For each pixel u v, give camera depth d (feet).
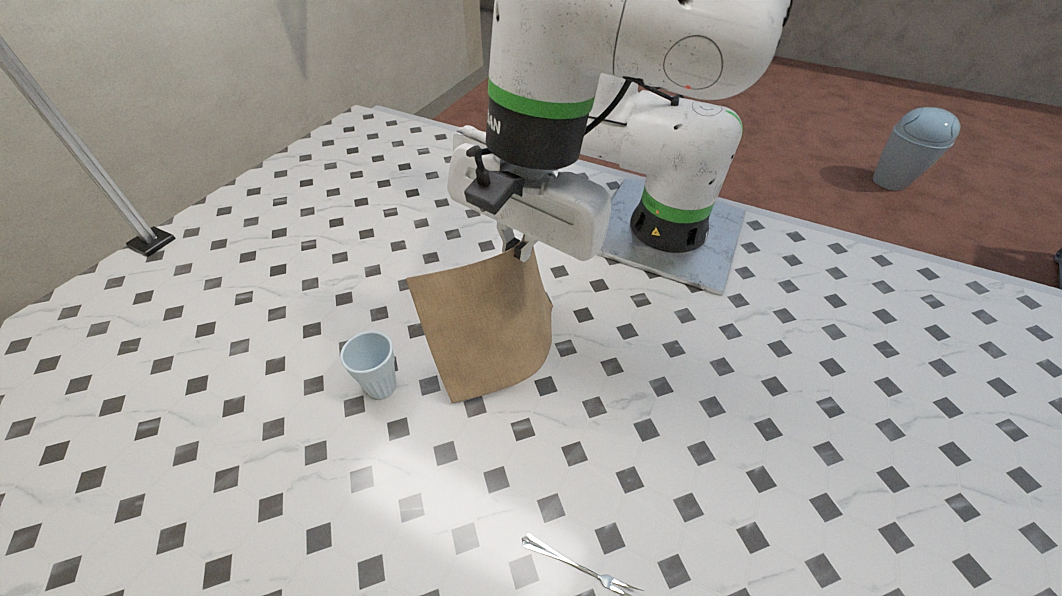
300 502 1.892
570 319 2.565
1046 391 2.292
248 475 1.964
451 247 2.955
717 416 2.177
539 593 1.689
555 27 1.165
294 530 1.821
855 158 8.069
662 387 2.280
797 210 7.039
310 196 3.302
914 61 10.089
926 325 2.568
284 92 6.328
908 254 2.979
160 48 4.854
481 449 2.054
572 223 1.583
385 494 1.918
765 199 7.219
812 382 2.310
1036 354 2.444
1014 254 6.422
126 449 2.033
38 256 4.536
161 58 4.894
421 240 2.997
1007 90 9.729
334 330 2.492
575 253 1.633
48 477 1.947
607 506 1.897
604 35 1.132
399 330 2.498
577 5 1.111
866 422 2.166
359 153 3.697
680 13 1.041
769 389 2.280
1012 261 6.325
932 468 2.022
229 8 5.327
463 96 9.499
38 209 4.413
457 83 9.979
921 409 2.216
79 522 1.831
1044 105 9.559
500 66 1.296
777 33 1.045
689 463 2.023
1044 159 8.126
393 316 2.563
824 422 2.163
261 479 1.953
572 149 1.453
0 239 4.244
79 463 1.989
